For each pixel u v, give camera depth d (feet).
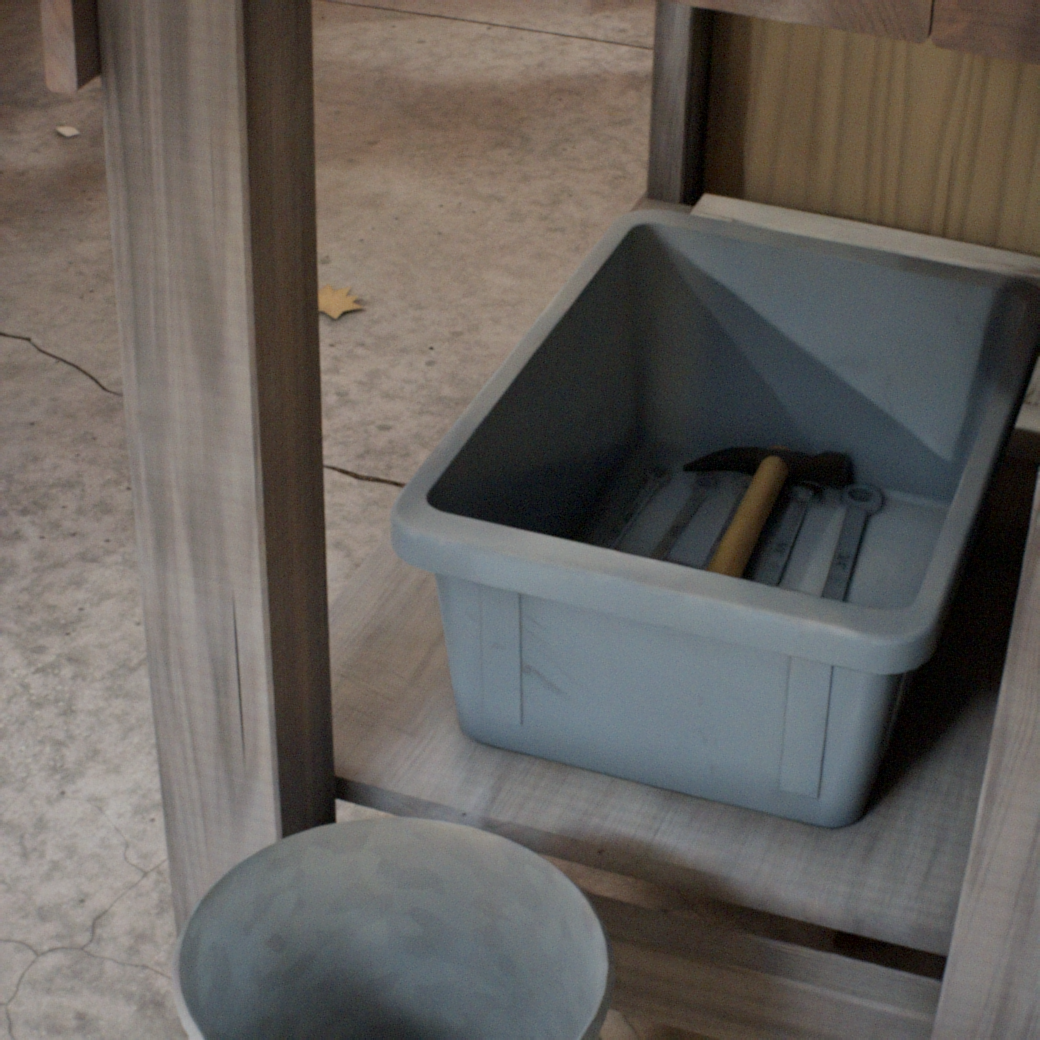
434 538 4.608
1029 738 3.892
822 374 5.893
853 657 4.381
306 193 4.129
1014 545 5.804
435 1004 4.401
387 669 5.303
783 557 5.684
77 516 7.136
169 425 4.221
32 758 6.111
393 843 4.196
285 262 4.108
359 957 4.330
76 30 3.756
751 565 5.679
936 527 5.845
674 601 4.466
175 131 3.865
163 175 3.923
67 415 7.665
